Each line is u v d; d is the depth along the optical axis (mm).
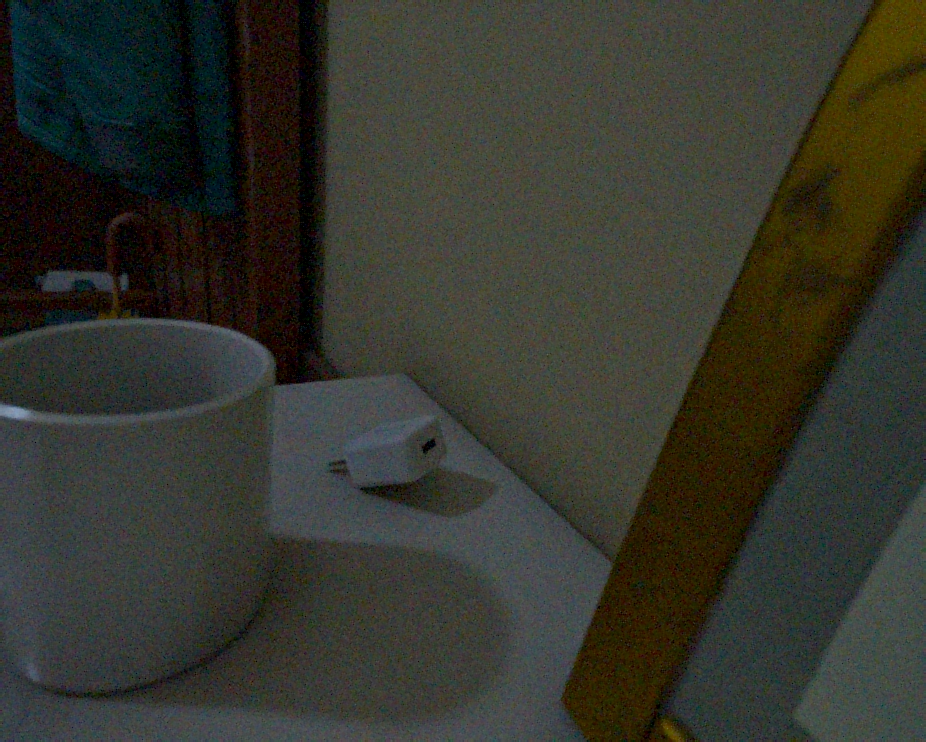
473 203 360
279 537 270
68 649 187
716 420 163
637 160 252
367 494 307
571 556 282
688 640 169
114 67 510
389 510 297
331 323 607
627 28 252
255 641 219
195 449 173
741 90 212
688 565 167
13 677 202
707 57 222
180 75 538
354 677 210
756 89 208
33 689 199
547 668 223
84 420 158
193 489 178
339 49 512
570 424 303
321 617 232
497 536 289
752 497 156
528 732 200
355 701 202
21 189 3336
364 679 210
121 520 171
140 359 229
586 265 283
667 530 173
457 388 399
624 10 252
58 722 190
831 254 143
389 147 450
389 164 453
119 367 227
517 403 341
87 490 165
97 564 175
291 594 241
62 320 3063
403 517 293
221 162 573
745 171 213
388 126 448
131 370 229
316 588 245
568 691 201
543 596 256
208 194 594
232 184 583
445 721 199
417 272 432
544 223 306
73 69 515
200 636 202
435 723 198
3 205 3328
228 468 185
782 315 151
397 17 419
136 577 180
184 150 556
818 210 147
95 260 3599
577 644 235
